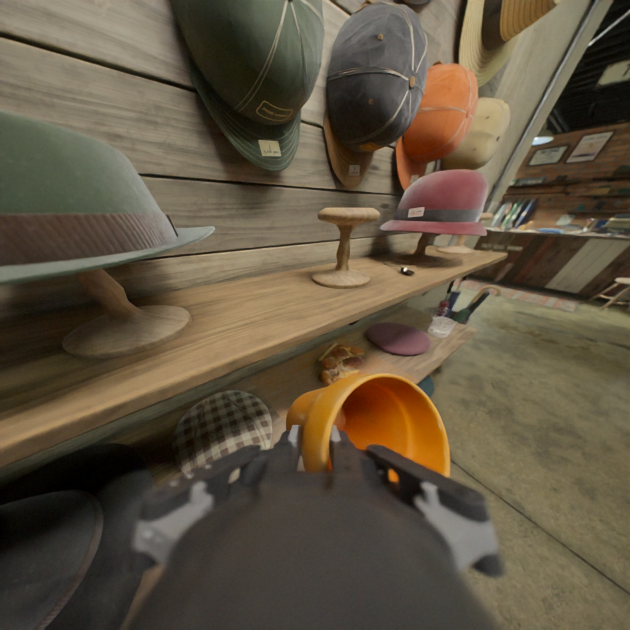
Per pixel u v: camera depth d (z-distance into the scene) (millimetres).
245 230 396
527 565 630
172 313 260
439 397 1197
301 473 95
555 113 3257
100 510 348
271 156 319
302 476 91
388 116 332
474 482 822
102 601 269
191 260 371
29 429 138
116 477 386
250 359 220
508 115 524
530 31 572
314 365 698
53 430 140
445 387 1266
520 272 2901
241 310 303
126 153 257
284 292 371
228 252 402
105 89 224
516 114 763
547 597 577
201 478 88
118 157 145
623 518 727
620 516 732
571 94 2695
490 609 560
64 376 182
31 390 167
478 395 1212
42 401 158
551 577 609
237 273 438
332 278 398
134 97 238
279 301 334
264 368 687
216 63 225
